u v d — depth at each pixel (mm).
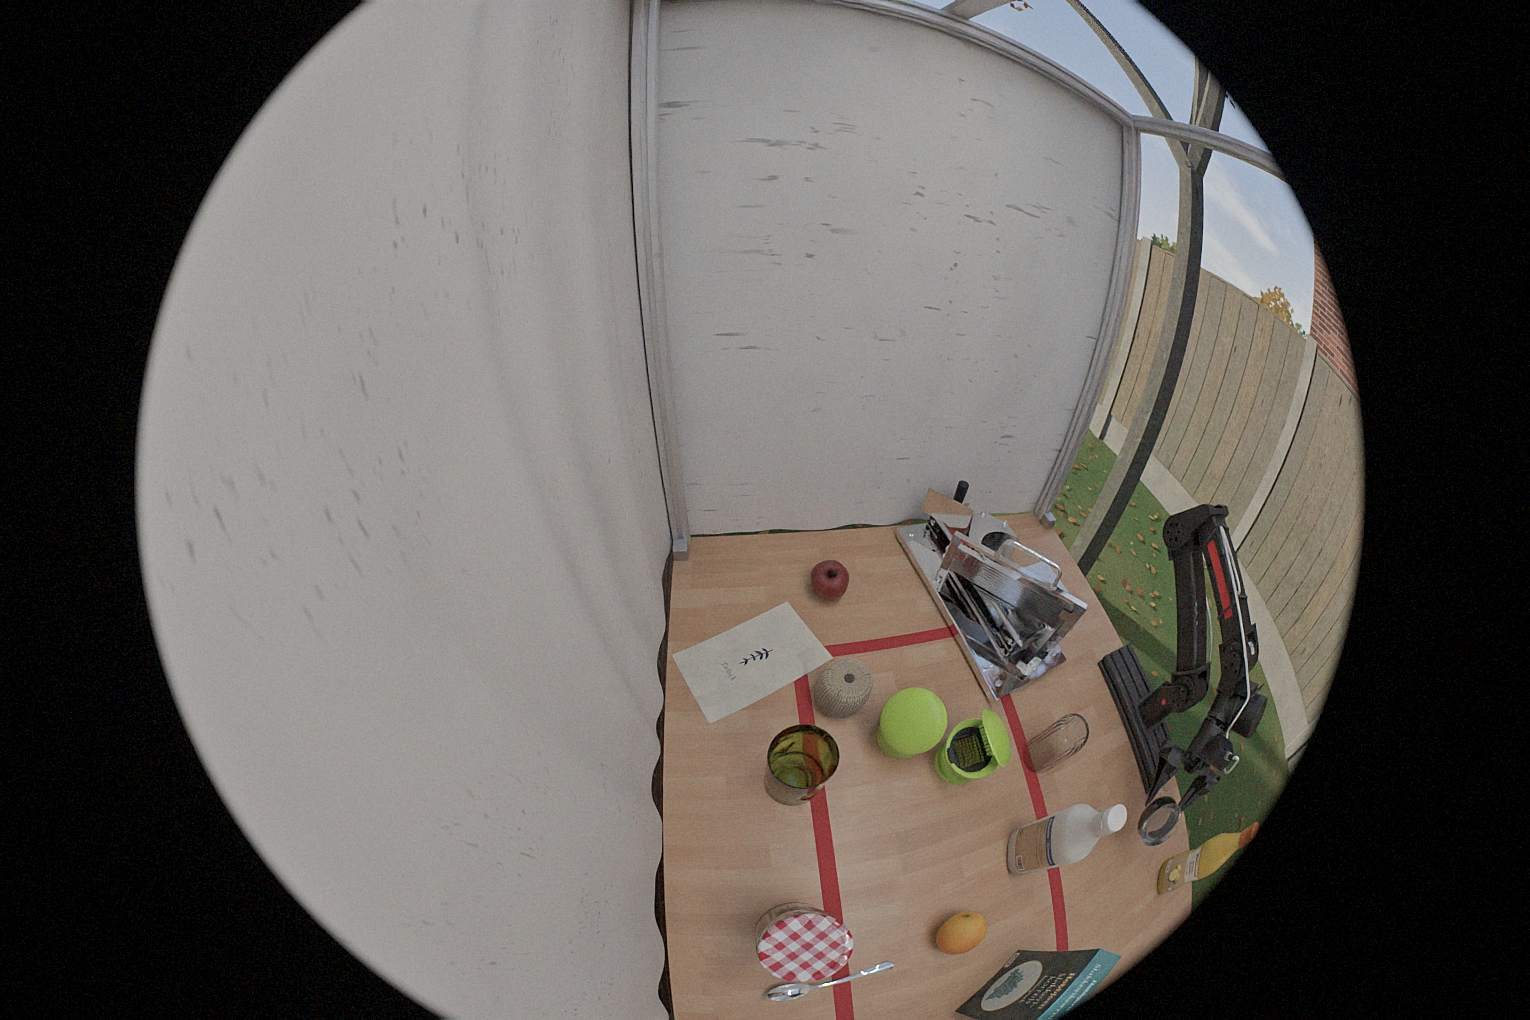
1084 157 373
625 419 483
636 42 280
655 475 669
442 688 113
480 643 157
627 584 470
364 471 93
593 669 297
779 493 779
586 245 302
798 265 531
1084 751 406
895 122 395
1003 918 229
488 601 175
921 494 813
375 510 97
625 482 462
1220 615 272
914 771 450
